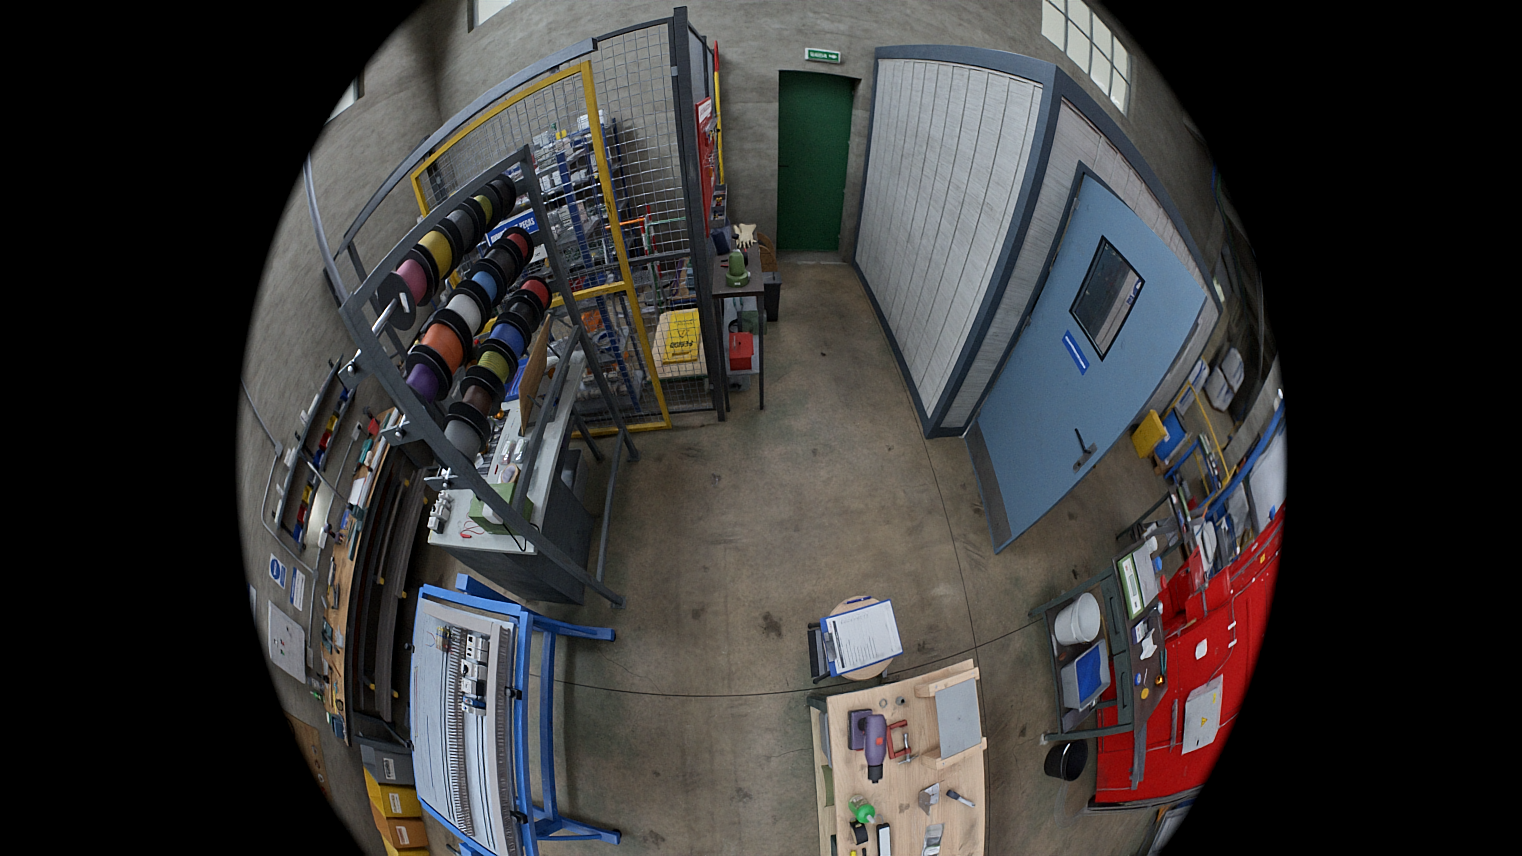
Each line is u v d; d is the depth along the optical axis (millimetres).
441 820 384
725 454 2337
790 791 1301
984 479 2087
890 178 2315
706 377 2484
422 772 469
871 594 1844
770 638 1738
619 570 1921
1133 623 789
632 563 1947
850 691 1459
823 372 2730
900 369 2763
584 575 1393
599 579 1574
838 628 1279
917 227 2091
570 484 2208
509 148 1981
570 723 1425
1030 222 1053
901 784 716
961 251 1631
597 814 1151
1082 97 387
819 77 2173
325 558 749
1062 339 1221
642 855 1046
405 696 1179
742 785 1322
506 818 501
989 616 1709
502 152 1978
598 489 2202
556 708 1458
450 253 589
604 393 1807
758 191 3010
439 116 1145
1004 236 1216
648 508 2134
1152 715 551
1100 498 2062
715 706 1547
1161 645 652
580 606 1793
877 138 2310
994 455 1966
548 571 1470
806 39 1688
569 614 1762
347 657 574
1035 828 847
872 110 2199
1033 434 1543
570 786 1217
